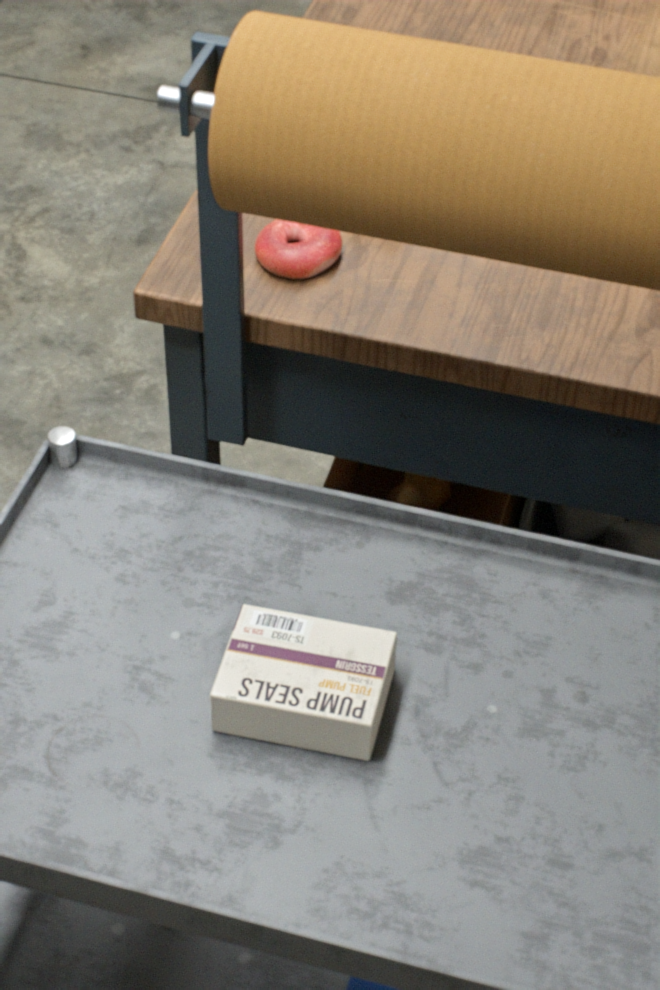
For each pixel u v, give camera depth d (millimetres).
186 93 1465
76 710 1433
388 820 1361
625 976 1266
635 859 1339
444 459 1833
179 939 1681
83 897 1313
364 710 1379
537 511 2442
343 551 1567
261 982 1650
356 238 1820
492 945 1283
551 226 1369
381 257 1797
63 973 1652
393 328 1715
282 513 1600
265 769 1394
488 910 1304
